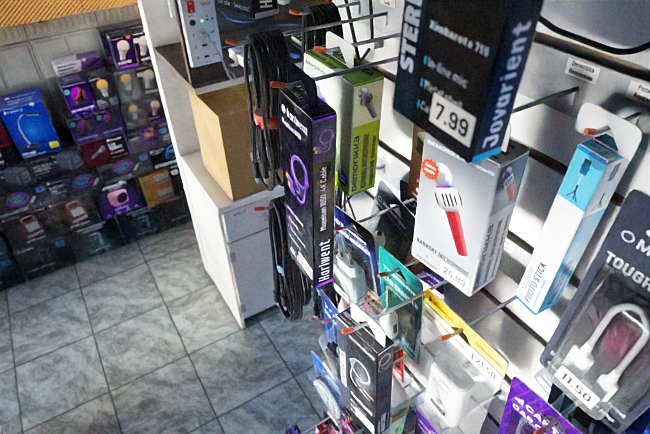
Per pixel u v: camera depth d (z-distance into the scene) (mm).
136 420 1783
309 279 504
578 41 335
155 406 1827
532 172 441
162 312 2195
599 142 328
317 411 1799
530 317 512
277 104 503
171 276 2376
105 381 1916
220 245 1850
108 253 2519
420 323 515
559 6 361
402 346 595
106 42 2074
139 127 2258
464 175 335
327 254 476
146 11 1577
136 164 2350
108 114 2147
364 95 430
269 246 1894
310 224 444
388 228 618
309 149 387
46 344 2064
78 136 2127
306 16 561
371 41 460
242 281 1920
